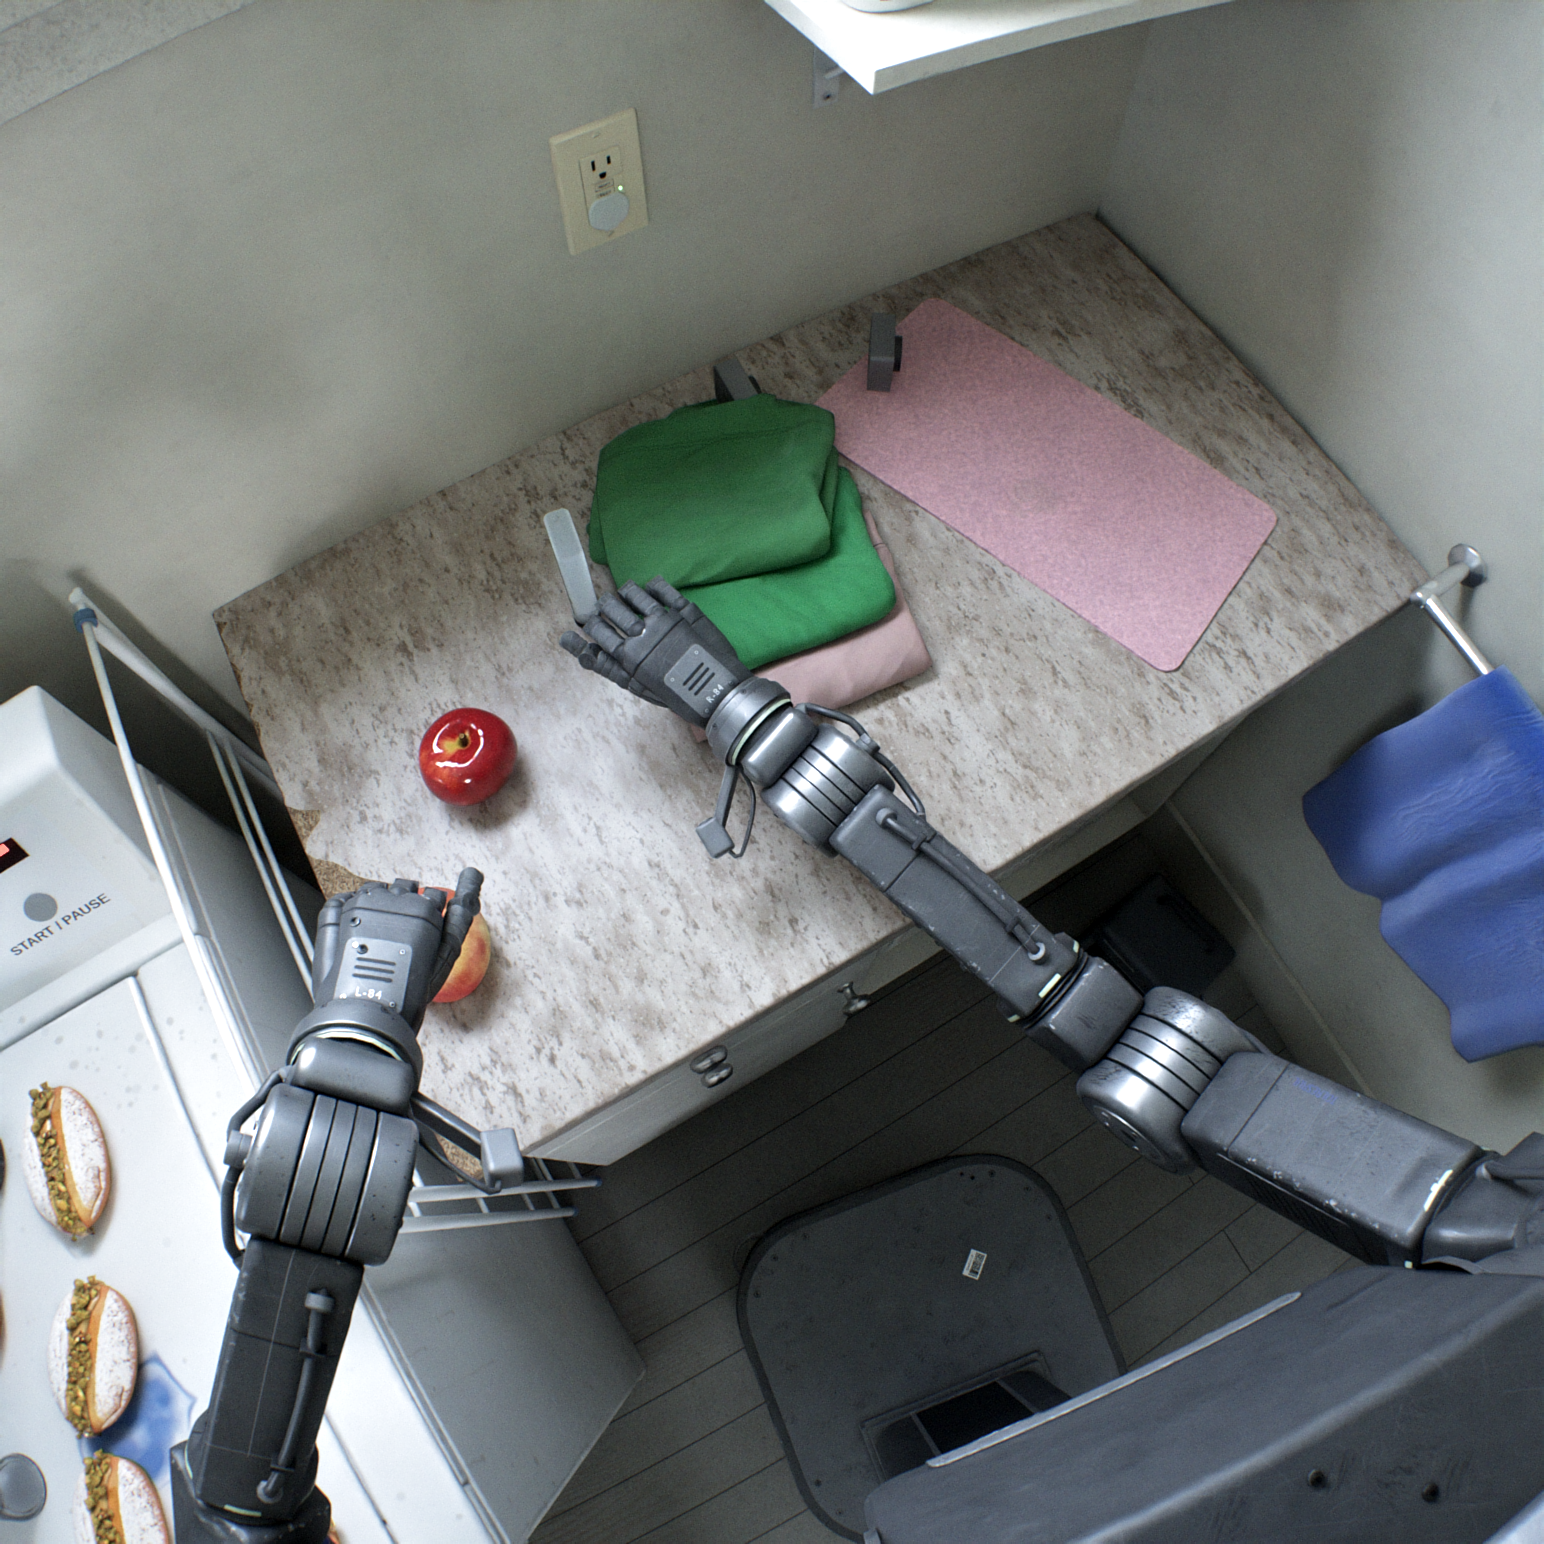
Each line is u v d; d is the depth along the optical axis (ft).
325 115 1.960
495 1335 3.007
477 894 1.975
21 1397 2.092
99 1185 2.231
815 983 2.706
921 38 1.881
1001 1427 3.391
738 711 2.352
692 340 3.220
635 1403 4.765
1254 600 3.066
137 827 2.481
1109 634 2.999
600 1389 3.737
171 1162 2.330
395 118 2.060
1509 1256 1.254
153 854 2.288
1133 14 2.001
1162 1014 2.131
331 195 2.135
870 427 3.249
